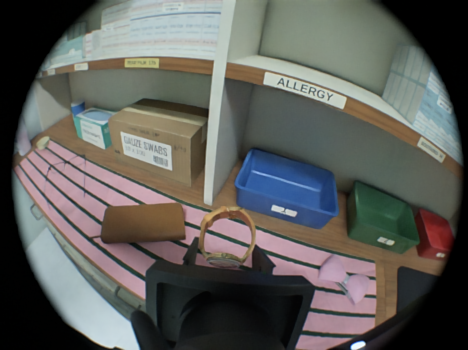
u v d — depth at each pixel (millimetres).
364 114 223
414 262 343
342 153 468
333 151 474
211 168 364
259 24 313
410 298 262
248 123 508
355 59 325
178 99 525
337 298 287
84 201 367
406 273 317
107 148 526
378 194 450
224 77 260
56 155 462
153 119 417
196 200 432
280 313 113
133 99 568
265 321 87
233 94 326
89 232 315
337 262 328
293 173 501
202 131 425
